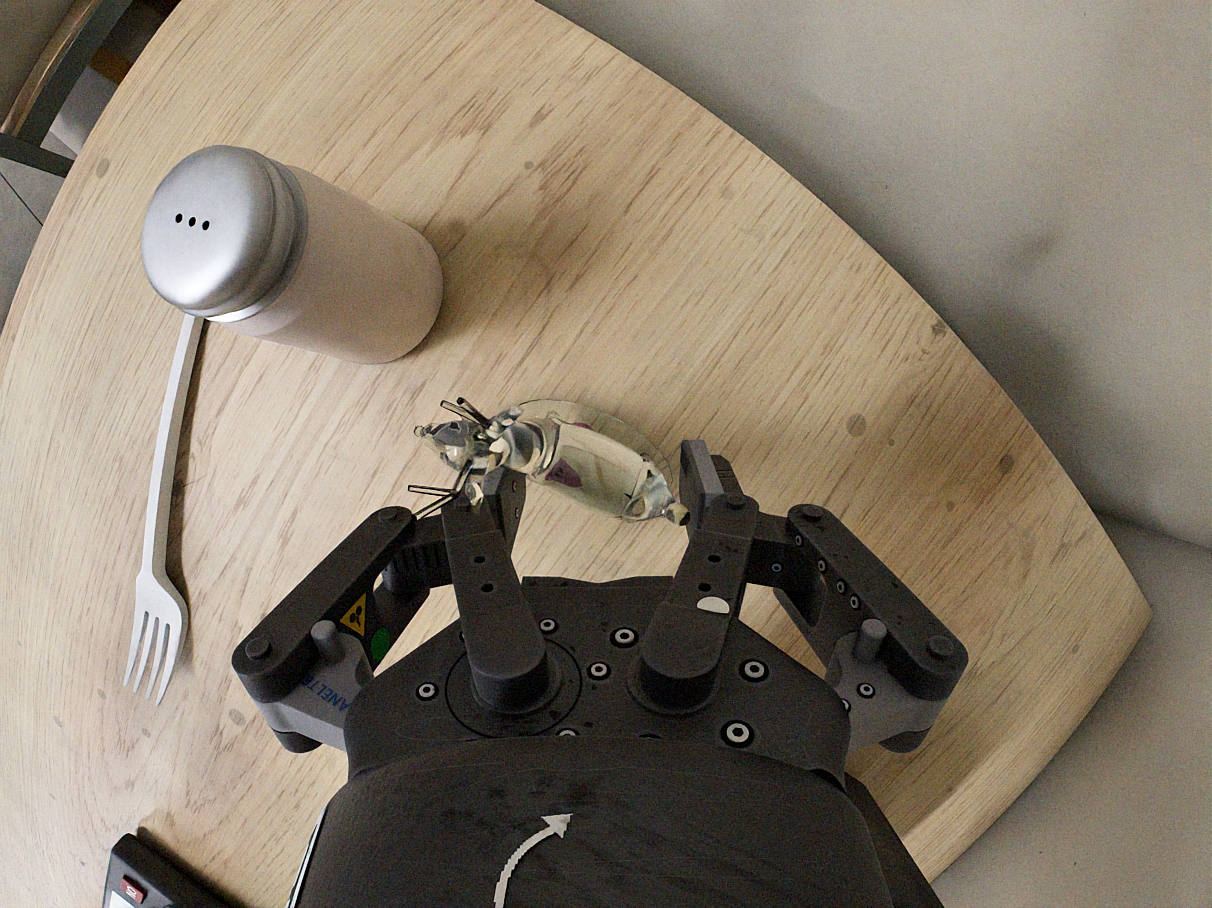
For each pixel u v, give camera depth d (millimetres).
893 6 137
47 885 243
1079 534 222
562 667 83
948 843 252
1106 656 238
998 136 157
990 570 221
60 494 193
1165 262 133
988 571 221
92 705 212
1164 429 201
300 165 180
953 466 212
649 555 211
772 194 191
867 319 201
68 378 184
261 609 207
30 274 174
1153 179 112
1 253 922
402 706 74
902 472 211
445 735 70
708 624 80
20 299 175
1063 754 251
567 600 98
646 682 75
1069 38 97
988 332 283
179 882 218
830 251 196
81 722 213
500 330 195
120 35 552
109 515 196
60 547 197
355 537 113
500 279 192
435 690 77
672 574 212
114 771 219
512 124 183
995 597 224
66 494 193
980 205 200
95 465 192
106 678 209
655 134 186
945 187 208
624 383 200
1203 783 152
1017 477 215
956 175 195
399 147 181
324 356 193
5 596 199
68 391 185
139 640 197
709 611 86
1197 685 190
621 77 181
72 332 181
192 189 81
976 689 232
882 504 213
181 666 210
